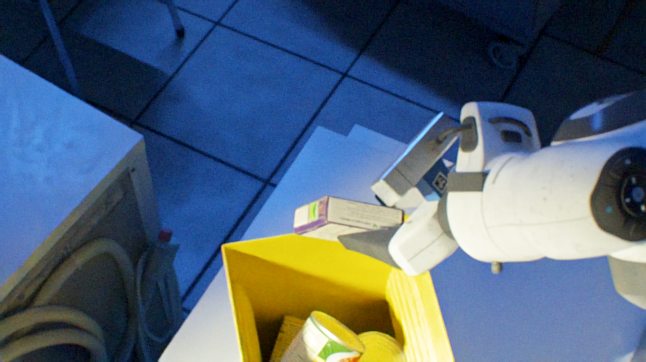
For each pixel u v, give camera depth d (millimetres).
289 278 1348
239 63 2977
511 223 849
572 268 1590
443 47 2998
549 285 1574
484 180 873
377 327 1488
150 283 1876
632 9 2780
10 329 1594
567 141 856
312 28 3047
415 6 3091
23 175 1676
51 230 1616
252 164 2778
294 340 1288
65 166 1685
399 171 932
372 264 1357
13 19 3100
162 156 2798
